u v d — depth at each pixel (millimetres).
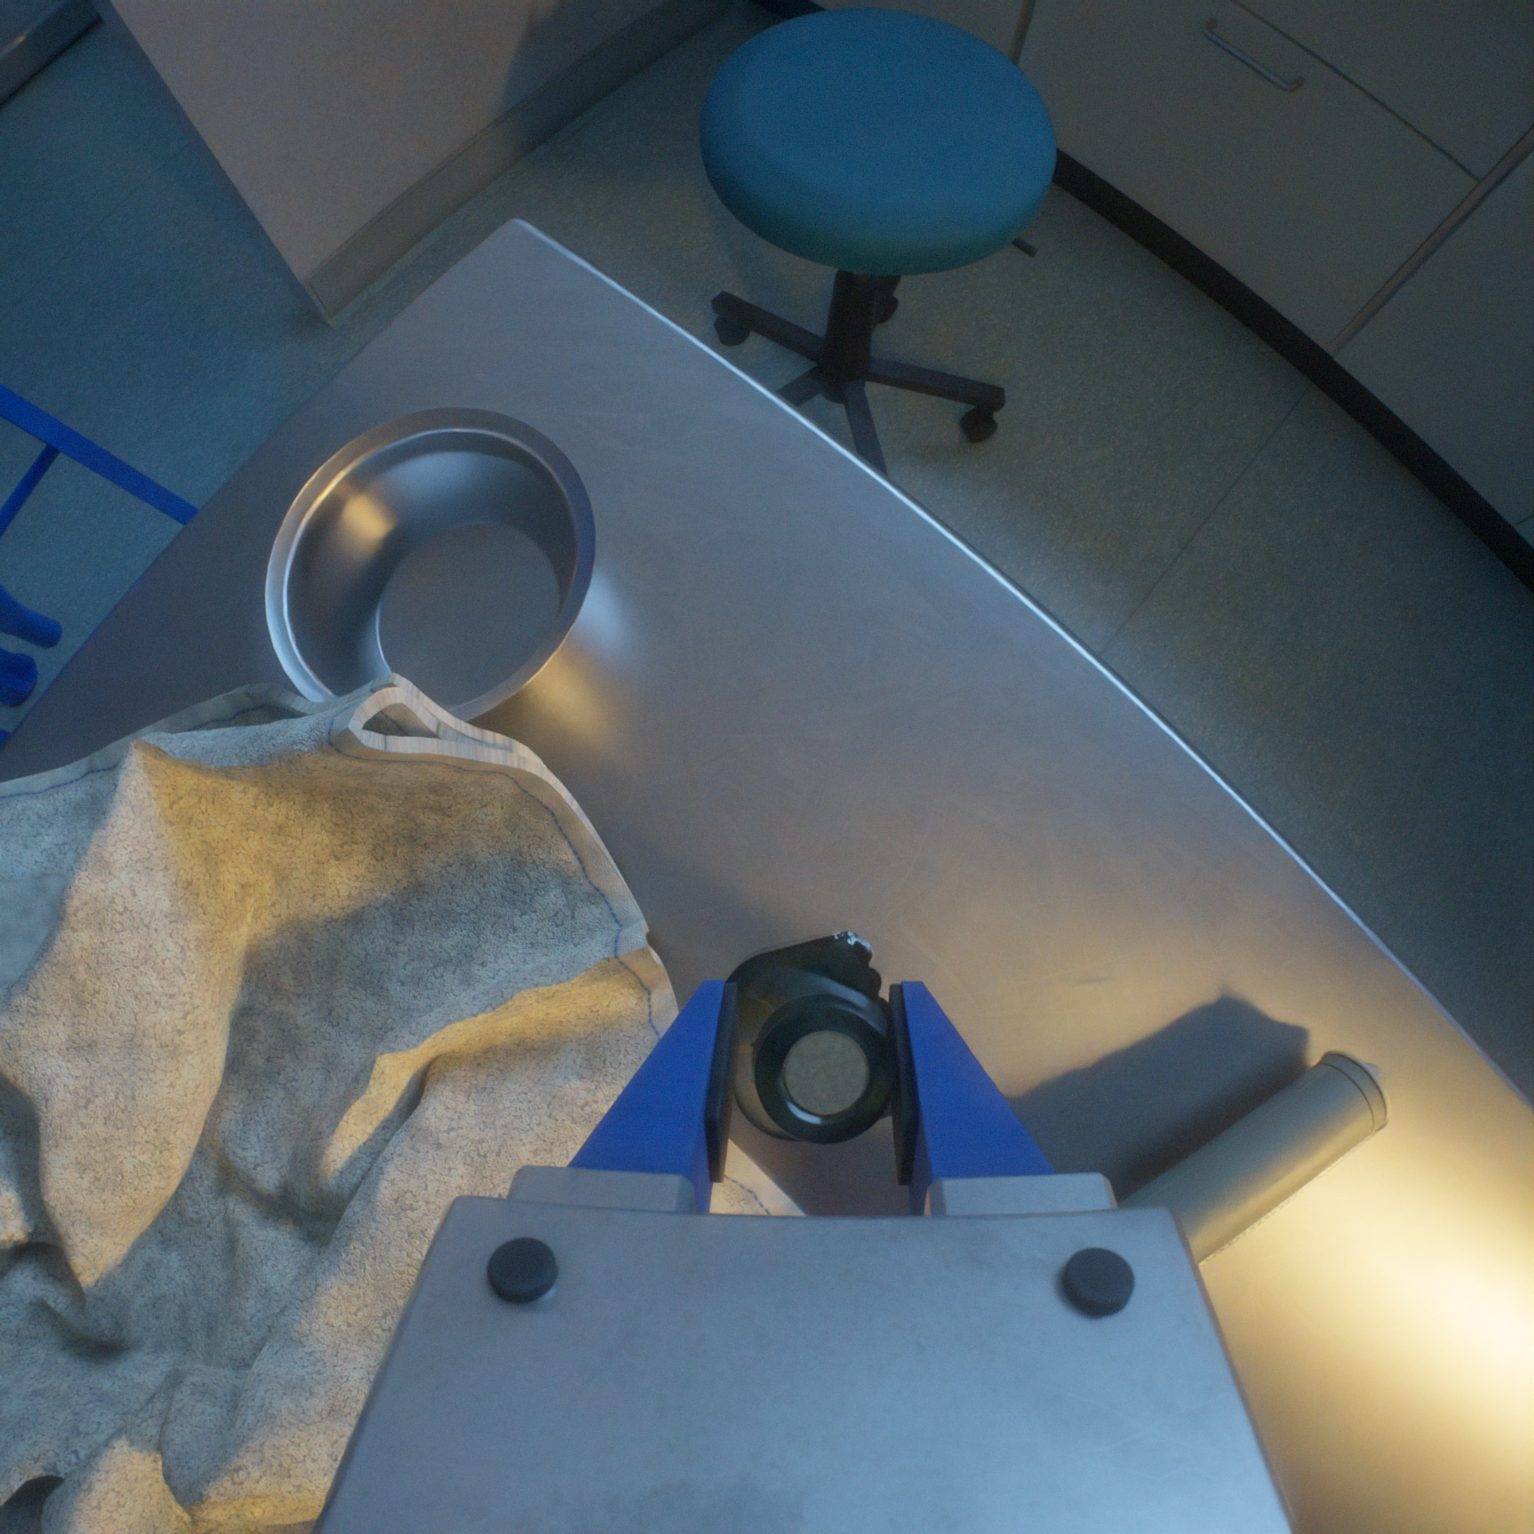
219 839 245
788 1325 64
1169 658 1175
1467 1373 248
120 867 215
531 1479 52
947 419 1224
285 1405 193
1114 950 270
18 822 261
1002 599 286
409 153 1121
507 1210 75
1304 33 794
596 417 295
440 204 1238
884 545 288
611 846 275
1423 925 1123
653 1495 51
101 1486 187
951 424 1223
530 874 262
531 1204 75
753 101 675
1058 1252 68
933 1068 119
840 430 1221
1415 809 1146
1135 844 275
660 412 295
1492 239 822
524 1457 53
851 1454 54
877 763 278
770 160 665
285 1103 255
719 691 281
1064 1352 60
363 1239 222
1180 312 1259
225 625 285
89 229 1300
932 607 285
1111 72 1006
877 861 274
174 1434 189
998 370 1238
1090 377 1238
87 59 1371
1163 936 271
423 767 222
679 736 279
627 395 296
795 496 291
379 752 195
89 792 272
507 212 1284
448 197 1239
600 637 284
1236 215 1057
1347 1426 247
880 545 288
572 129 1308
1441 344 975
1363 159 864
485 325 301
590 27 1172
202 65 799
